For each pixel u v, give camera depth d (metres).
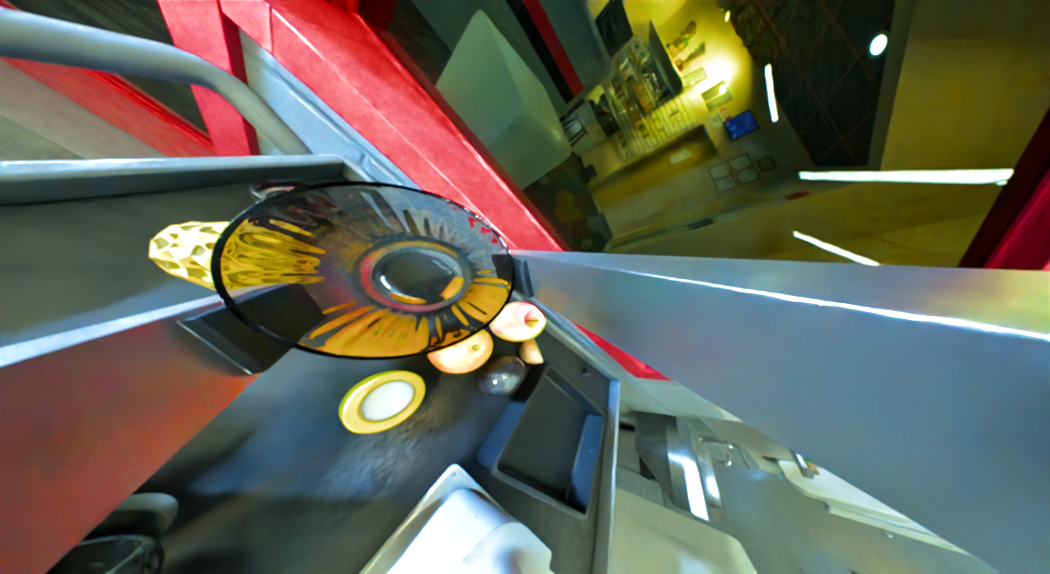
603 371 0.500
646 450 0.898
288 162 0.176
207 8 0.192
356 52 0.229
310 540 0.137
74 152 0.502
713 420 0.810
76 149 0.505
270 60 0.222
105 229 0.121
